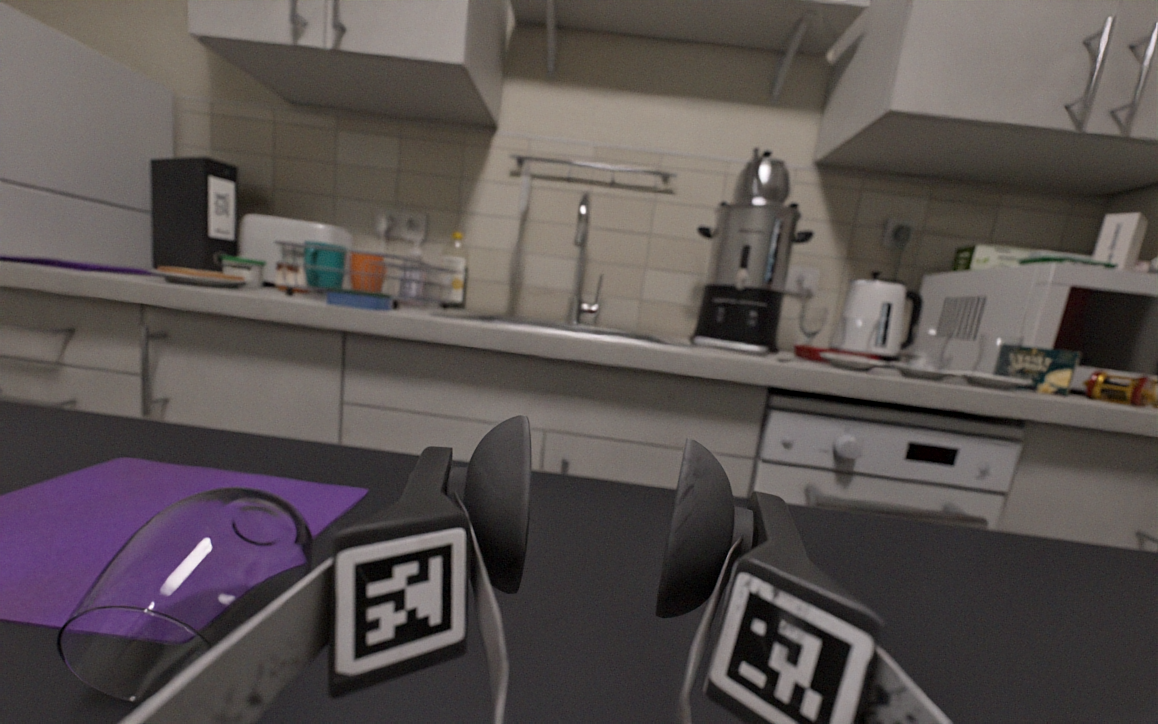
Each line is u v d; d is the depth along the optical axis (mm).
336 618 58
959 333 1072
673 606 83
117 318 812
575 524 458
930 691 293
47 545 323
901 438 754
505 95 1261
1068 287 872
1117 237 969
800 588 61
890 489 772
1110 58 883
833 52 1201
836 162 1218
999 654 339
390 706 235
